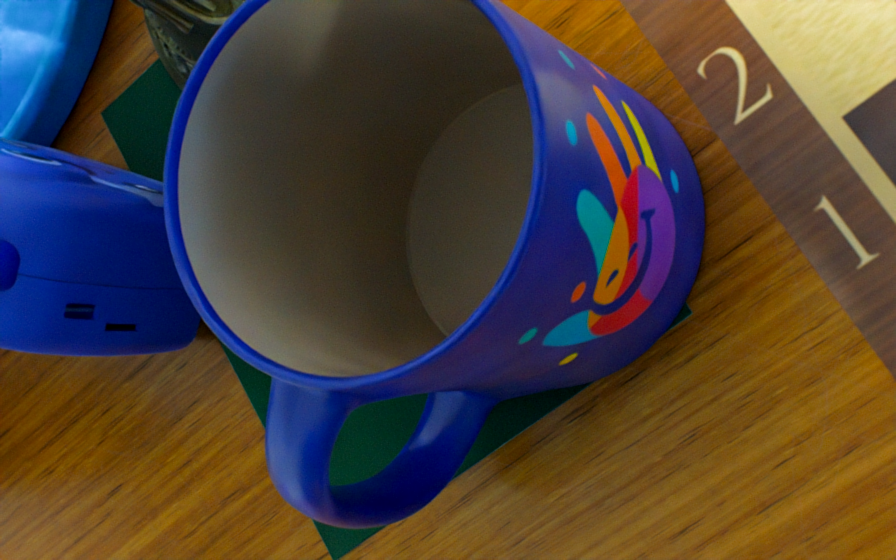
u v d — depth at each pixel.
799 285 0.280
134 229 0.302
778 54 0.285
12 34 0.370
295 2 0.236
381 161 0.302
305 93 0.264
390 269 0.308
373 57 0.269
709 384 0.288
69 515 0.377
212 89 0.241
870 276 0.272
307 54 0.254
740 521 0.282
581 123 0.219
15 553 0.387
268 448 0.242
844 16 0.279
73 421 0.379
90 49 0.381
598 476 0.299
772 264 0.283
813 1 0.282
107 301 0.302
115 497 0.369
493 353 0.223
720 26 0.292
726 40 0.291
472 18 0.250
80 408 0.378
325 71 0.263
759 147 0.286
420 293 0.315
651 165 0.254
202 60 0.236
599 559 0.297
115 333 0.307
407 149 0.309
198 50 0.332
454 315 0.311
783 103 0.284
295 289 0.265
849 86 0.277
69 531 0.377
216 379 0.355
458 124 0.314
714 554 0.284
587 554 0.299
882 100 0.274
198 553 0.353
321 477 0.239
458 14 0.249
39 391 0.387
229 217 0.253
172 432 0.361
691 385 0.290
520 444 0.309
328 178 0.285
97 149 0.383
